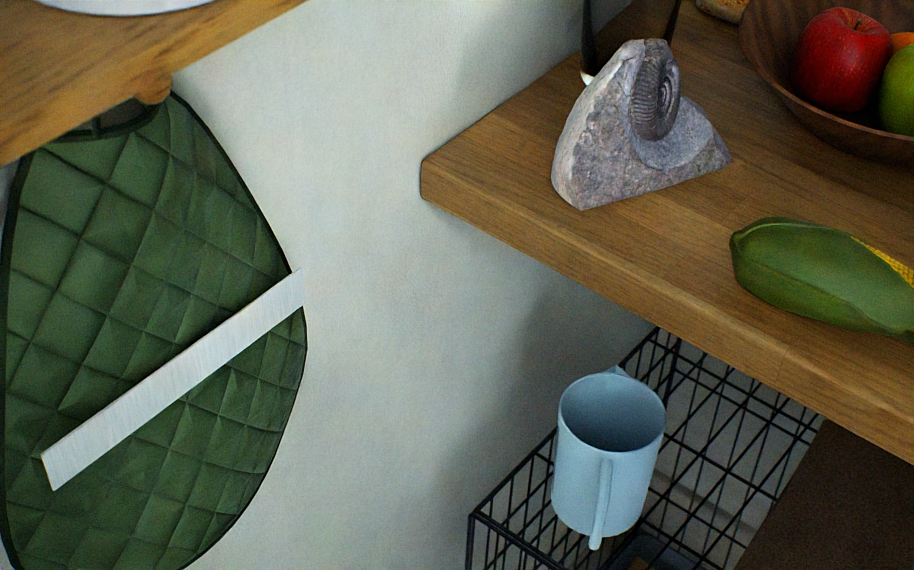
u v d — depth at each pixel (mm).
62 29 501
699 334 863
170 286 695
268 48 761
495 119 1001
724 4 1110
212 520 822
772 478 1613
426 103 933
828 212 930
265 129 794
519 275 1212
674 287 863
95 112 487
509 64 1006
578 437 1236
